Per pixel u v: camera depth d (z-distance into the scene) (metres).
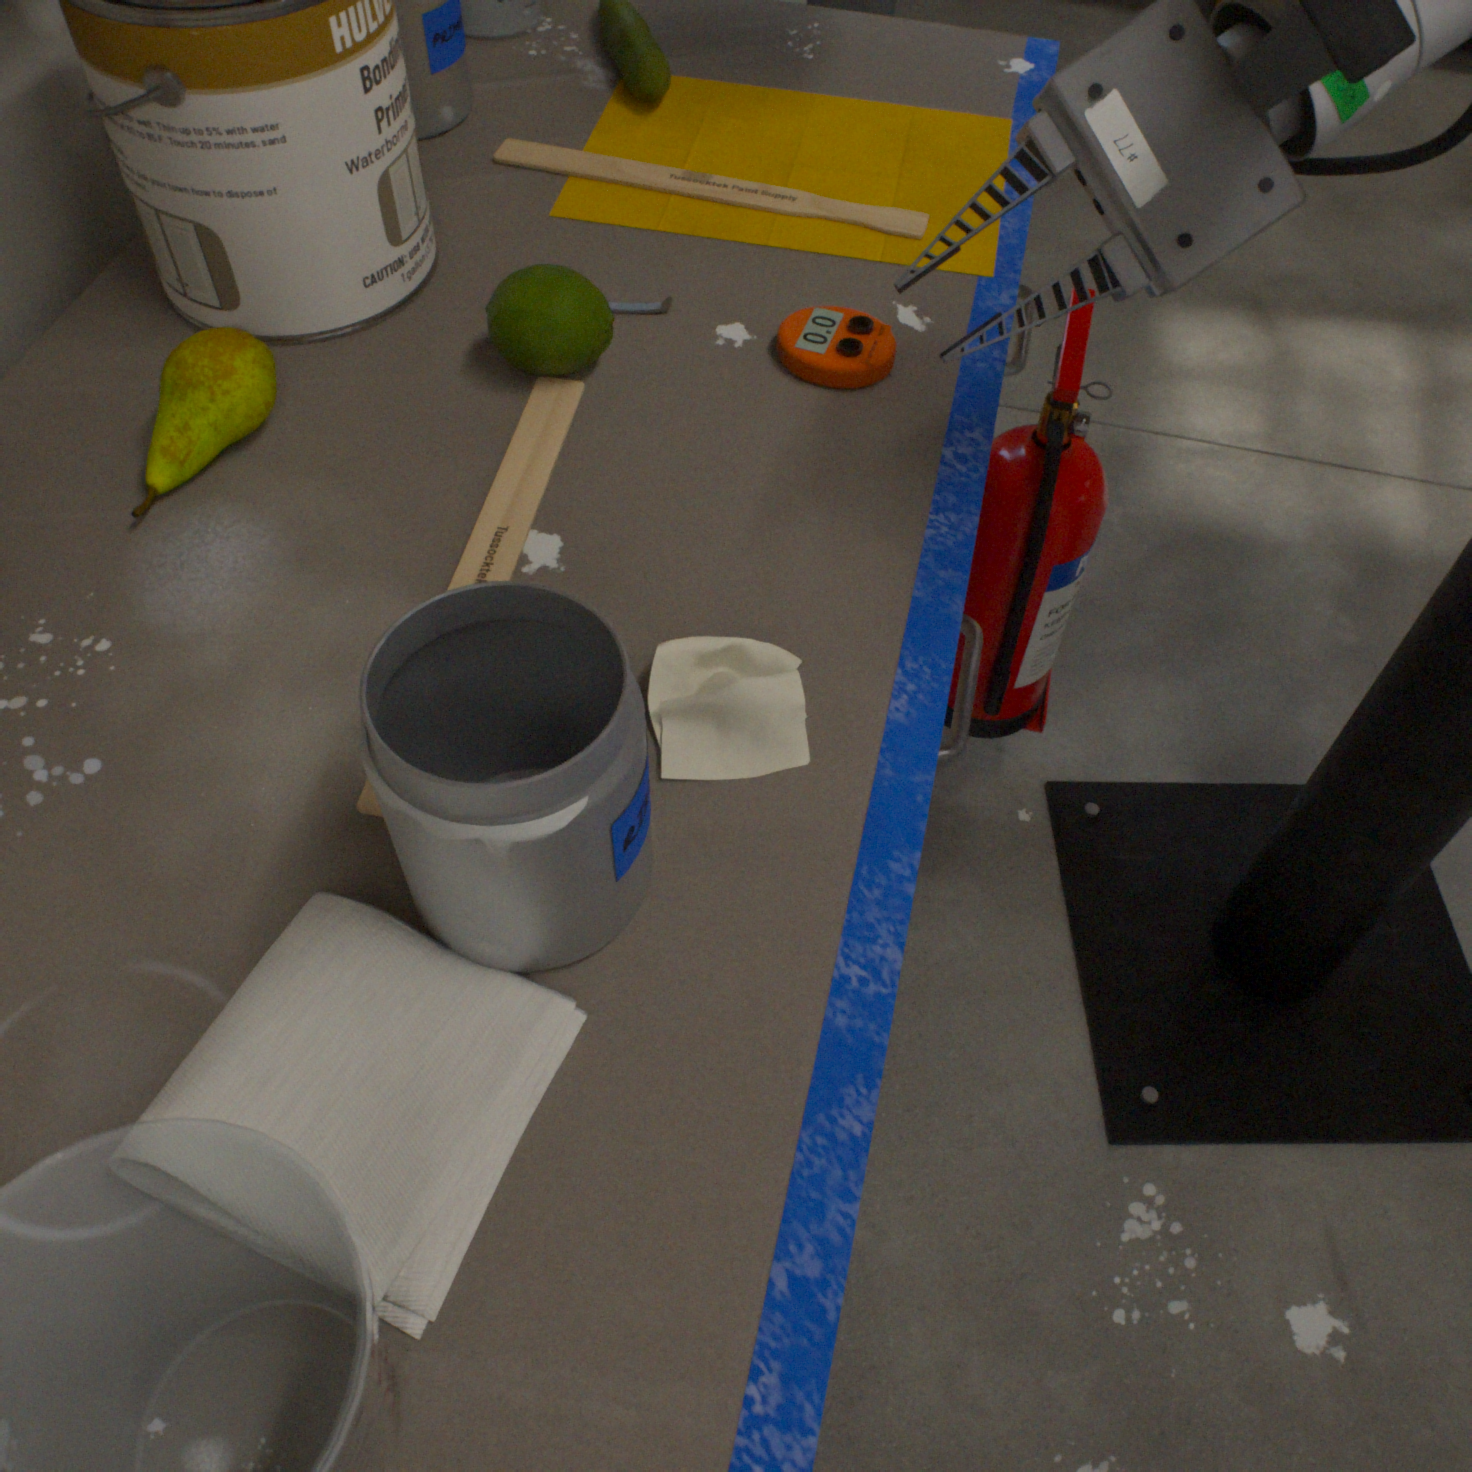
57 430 0.698
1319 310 2.356
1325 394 2.204
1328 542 1.979
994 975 1.510
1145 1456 1.208
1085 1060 1.449
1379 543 1.982
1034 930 1.548
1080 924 1.541
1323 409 2.179
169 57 0.614
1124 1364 1.257
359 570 0.642
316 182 0.681
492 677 0.512
